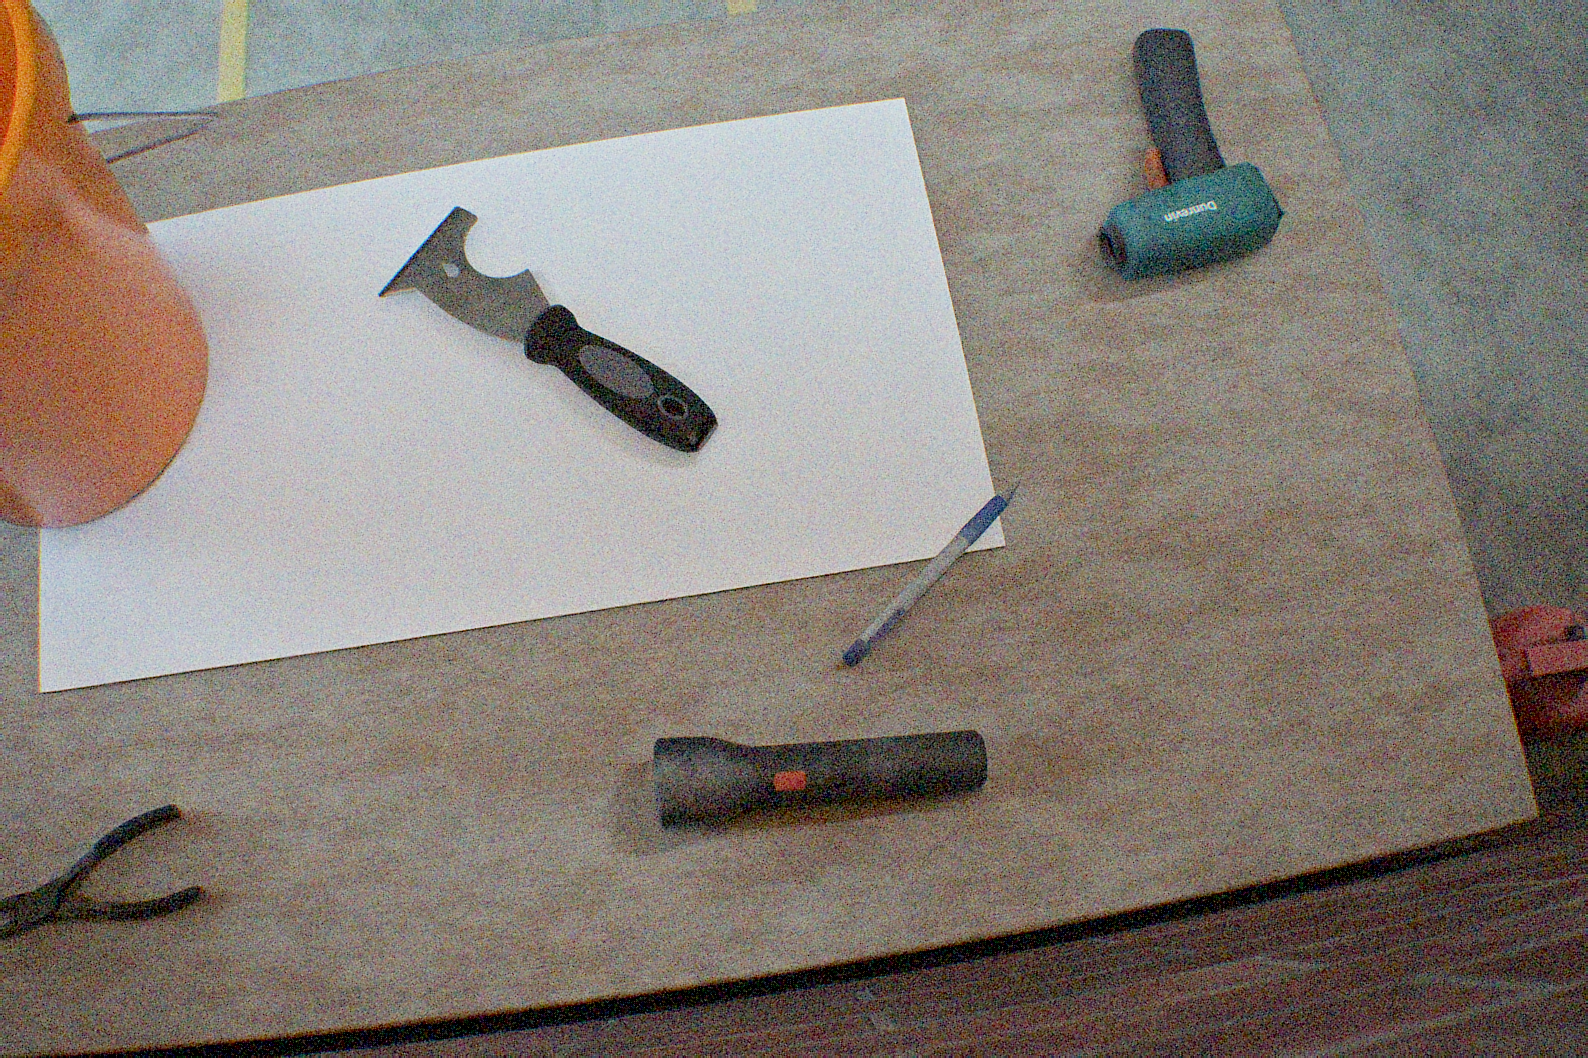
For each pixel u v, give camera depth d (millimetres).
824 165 777
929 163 780
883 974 666
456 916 653
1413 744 673
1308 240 764
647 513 713
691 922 652
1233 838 661
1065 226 766
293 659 693
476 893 656
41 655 691
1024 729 679
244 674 691
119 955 646
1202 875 655
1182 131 745
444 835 665
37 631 698
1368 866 770
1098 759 674
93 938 648
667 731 681
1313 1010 277
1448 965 294
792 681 688
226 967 644
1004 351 743
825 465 720
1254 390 735
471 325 733
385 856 662
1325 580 701
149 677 689
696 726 681
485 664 692
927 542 707
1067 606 698
